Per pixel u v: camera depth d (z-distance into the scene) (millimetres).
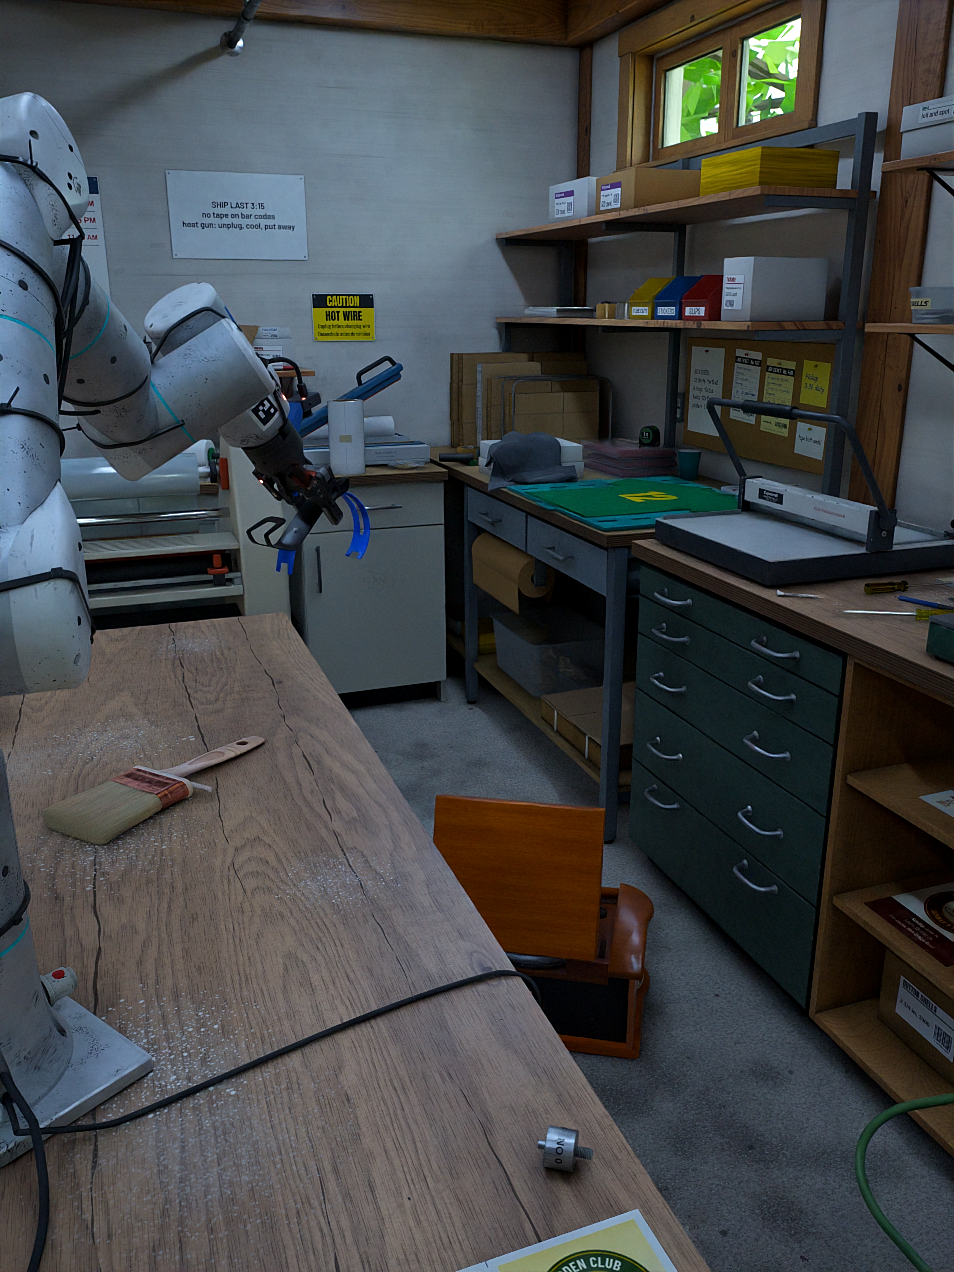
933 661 1694
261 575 2111
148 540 2106
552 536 3036
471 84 3987
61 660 674
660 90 3740
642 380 3928
